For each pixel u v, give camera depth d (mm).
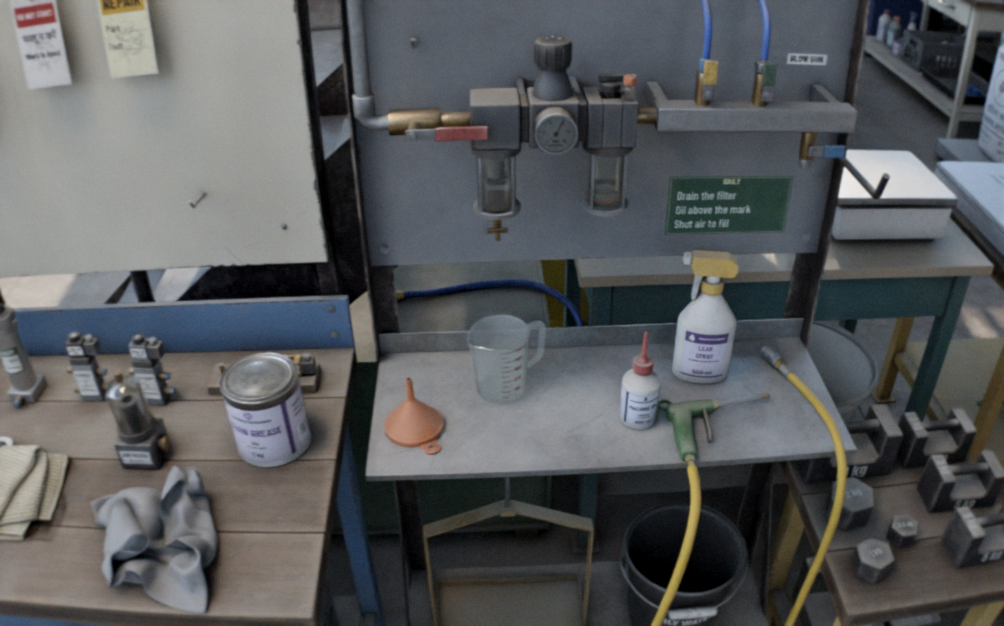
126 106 1137
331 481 1160
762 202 1296
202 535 1044
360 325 1926
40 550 1027
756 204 1298
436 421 1253
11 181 1186
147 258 1280
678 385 1343
